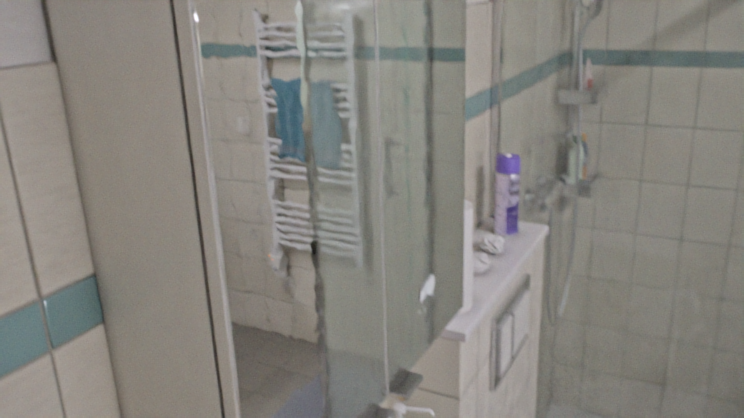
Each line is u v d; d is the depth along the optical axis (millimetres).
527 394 1726
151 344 637
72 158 609
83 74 571
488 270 1423
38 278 594
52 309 610
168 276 596
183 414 646
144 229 593
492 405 1432
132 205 591
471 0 1473
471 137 1560
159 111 541
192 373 621
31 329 593
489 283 1362
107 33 543
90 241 634
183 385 632
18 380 588
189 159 542
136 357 654
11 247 567
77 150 604
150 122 550
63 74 583
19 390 590
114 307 647
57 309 615
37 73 569
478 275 1401
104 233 621
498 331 1354
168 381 642
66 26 563
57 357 621
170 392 645
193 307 593
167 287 601
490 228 1659
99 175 600
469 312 1248
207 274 579
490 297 1303
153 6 511
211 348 597
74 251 623
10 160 559
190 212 559
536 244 1570
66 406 637
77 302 633
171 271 592
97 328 659
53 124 588
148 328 632
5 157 553
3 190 555
